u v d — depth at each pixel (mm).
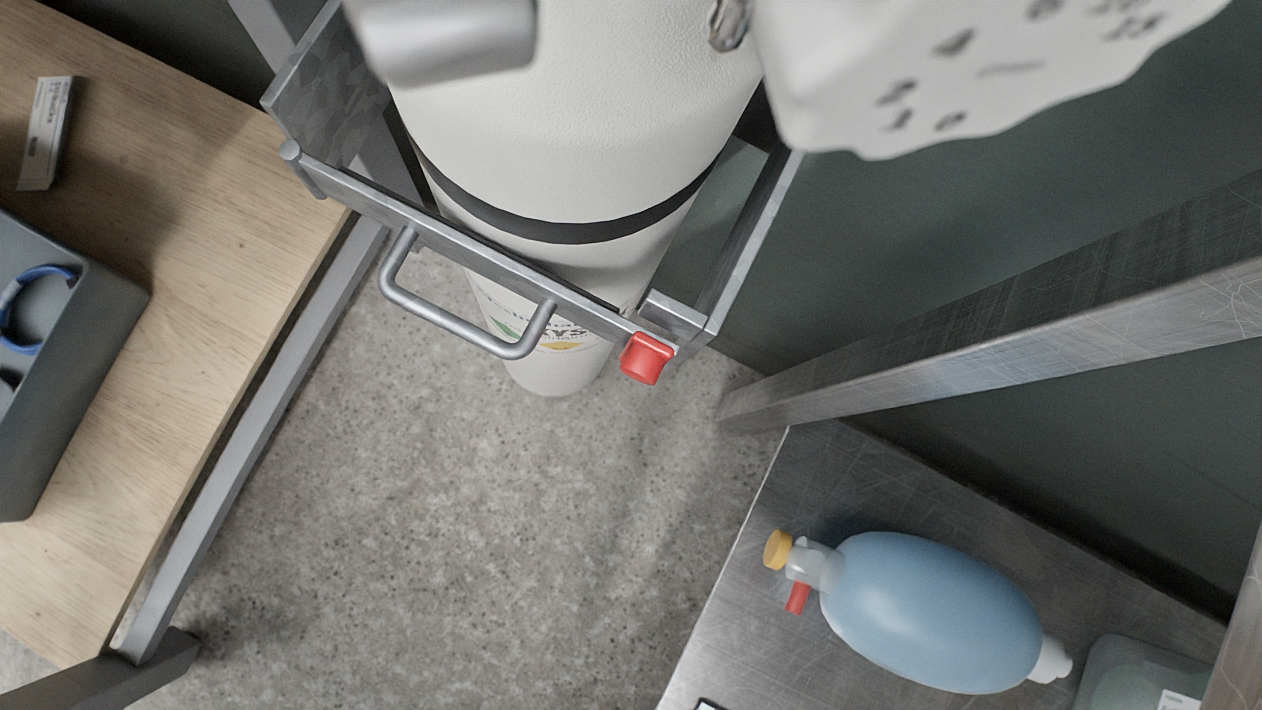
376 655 871
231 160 766
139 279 739
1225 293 219
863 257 524
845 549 663
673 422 944
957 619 602
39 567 687
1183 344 259
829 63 50
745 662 709
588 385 942
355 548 888
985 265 452
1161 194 315
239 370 734
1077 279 293
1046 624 740
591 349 585
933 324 418
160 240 746
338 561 884
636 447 935
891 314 592
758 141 408
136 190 752
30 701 544
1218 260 214
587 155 207
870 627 618
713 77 194
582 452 928
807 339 748
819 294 625
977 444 796
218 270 747
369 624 876
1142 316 257
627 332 304
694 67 187
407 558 891
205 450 722
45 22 771
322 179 311
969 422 742
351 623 874
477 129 203
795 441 746
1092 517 833
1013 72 57
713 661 707
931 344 408
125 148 758
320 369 916
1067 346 308
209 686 848
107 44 773
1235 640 114
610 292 390
